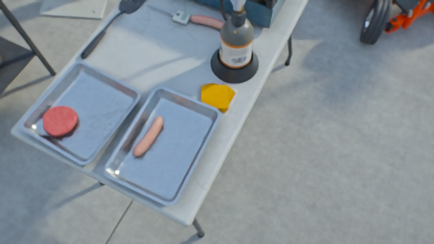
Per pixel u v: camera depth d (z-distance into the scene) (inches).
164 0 49.79
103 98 42.72
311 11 87.13
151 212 65.59
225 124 41.36
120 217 65.27
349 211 65.78
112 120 41.43
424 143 71.83
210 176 38.62
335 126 73.42
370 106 75.52
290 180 68.34
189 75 44.32
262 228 64.39
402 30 84.64
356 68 79.78
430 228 64.49
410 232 64.17
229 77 43.34
